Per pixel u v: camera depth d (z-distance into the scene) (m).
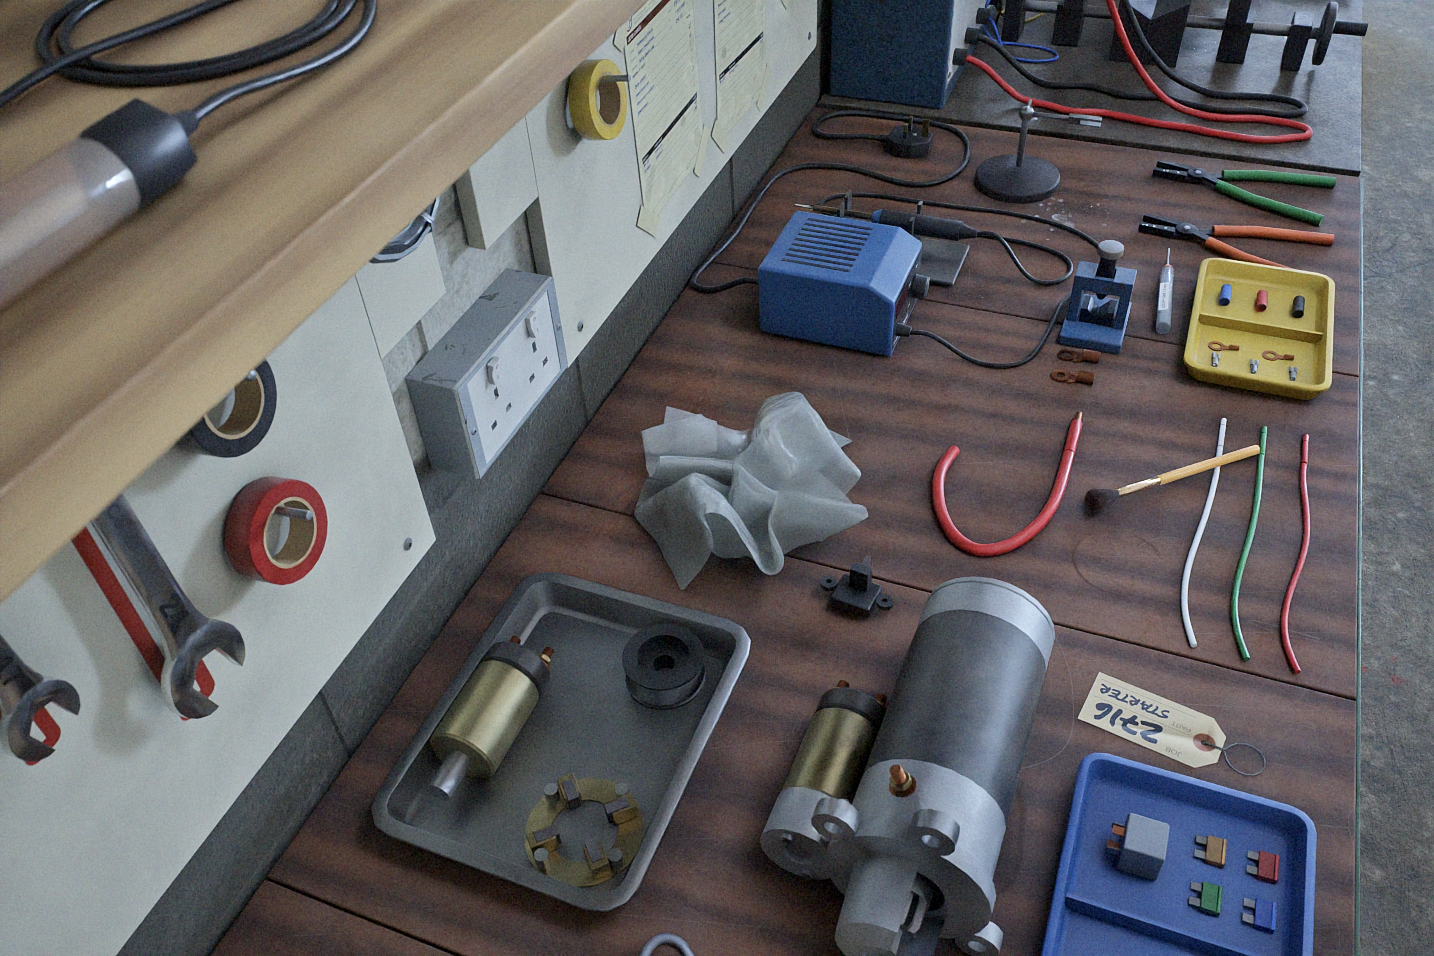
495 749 0.819
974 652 0.782
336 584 0.776
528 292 0.899
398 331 0.778
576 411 1.111
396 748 0.868
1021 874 0.771
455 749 0.821
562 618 0.946
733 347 1.205
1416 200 2.996
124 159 0.305
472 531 0.974
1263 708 0.854
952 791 0.707
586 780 0.833
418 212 0.353
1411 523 2.188
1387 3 3.879
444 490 0.922
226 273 0.295
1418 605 2.047
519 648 0.864
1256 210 1.342
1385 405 2.432
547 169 0.917
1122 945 0.729
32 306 0.289
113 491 0.267
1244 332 1.172
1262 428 1.068
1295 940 0.715
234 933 0.769
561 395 1.073
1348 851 0.770
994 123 1.527
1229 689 0.868
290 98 0.368
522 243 0.943
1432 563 2.115
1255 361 1.137
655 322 1.245
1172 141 1.468
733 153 1.353
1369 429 2.381
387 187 0.336
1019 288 1.255
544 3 0.414
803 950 0.741
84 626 0.584
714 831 0.805
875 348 1.170
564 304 0.996
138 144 0.308
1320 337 1.147
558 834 0.788
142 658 0.626
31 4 0.440
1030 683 0.787
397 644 0.902
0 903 0.573
